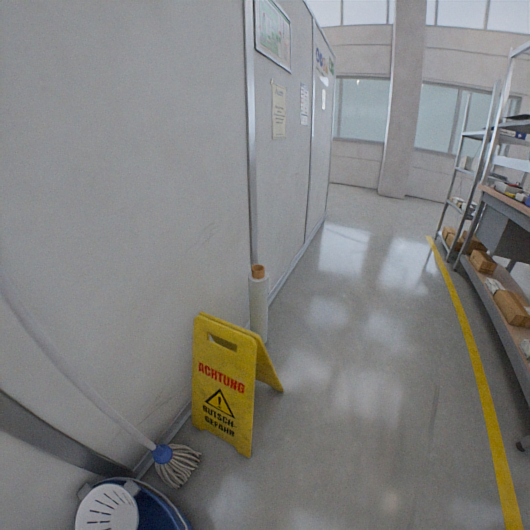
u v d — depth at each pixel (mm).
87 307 420
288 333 1299
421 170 3894
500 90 2358
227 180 805
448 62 2616
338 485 588
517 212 916
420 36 2355
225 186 803
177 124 527
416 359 1039
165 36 390
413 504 472
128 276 513
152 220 546
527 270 1664
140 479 600
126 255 496
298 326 1344
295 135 1338
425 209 3460
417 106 3002
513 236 1068
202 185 689
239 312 1169
